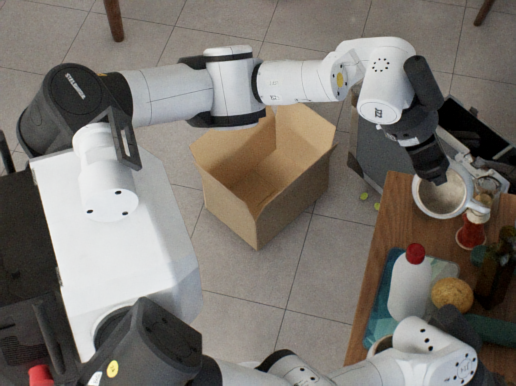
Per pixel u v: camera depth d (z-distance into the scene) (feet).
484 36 10.880
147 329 3.592
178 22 11.290
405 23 11.081
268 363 4.317
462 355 4.558
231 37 11.083
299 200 9.254
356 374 4.387
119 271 3.852
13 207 4.067
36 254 3.912
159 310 3.796
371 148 8.604
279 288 8.929
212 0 11.503
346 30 11.058
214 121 4.952
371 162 8.744
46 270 3.861
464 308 5.749
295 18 11.230
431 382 4.468
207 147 9.098
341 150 9.936
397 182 6.464
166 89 4.754
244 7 11.395
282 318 8.728
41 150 4.669
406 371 4.473
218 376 3.797
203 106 4.895
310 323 8.681
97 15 11.440
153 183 4.201
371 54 4.684
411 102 4.627
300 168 9.780
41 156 4.320
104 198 3.700
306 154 9.531
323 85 4.717
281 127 9.593
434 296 5.802
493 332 5.609
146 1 11.553
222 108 4.907
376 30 11.033
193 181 9.780
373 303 5.875
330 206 9.492
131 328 3.619
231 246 9.253
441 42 10.855
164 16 11.368
